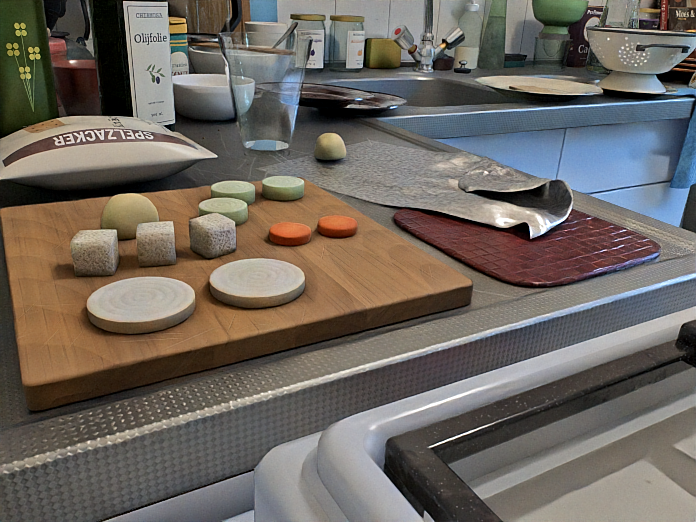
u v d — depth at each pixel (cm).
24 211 43.4
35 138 48.9
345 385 29.0
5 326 31.9
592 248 45.1
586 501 17.5
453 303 35.7
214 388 27.2
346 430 15.1
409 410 15.9
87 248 33.7
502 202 49.1
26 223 41.3
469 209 49.3
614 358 19.3
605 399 17.4
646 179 131.3
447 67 151.8
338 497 13.9
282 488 14.9
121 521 25.5
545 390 16.7
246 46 99.6
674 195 138.7
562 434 19.1
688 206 207.3
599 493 17.8
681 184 130.4
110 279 34.2
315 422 28.9
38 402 25.5
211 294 33.1
